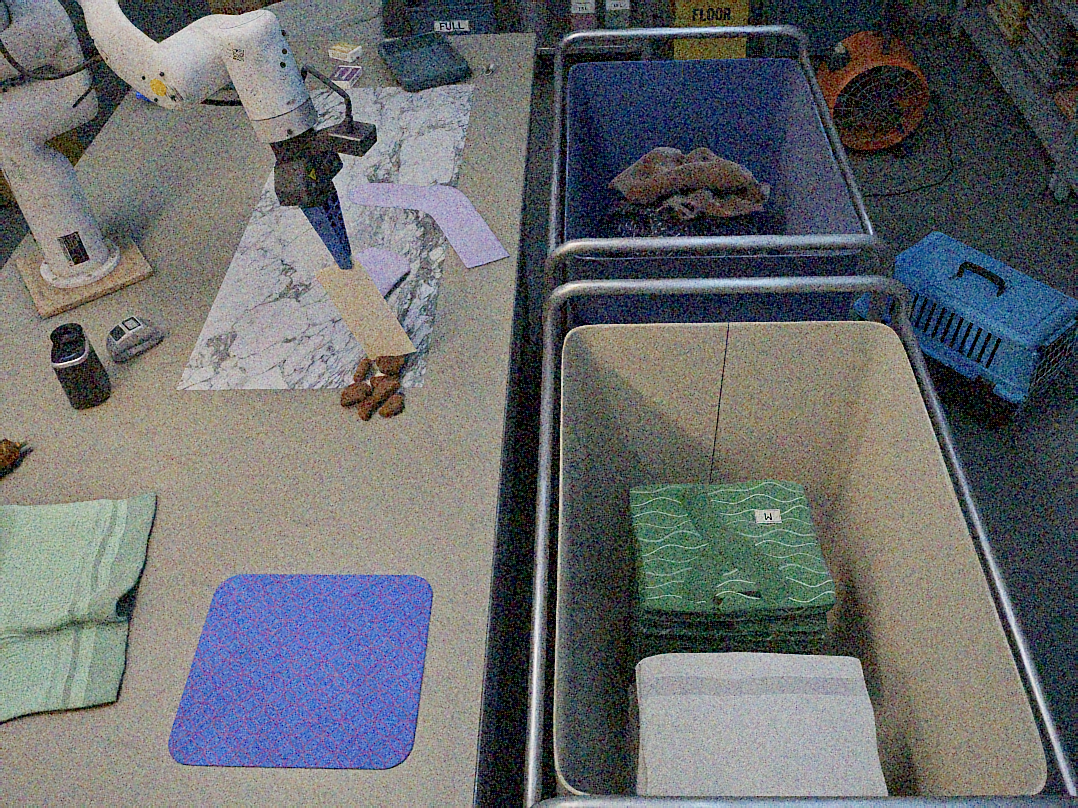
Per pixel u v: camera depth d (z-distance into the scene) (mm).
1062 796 850
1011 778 1007
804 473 1650
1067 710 1817
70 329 1287
